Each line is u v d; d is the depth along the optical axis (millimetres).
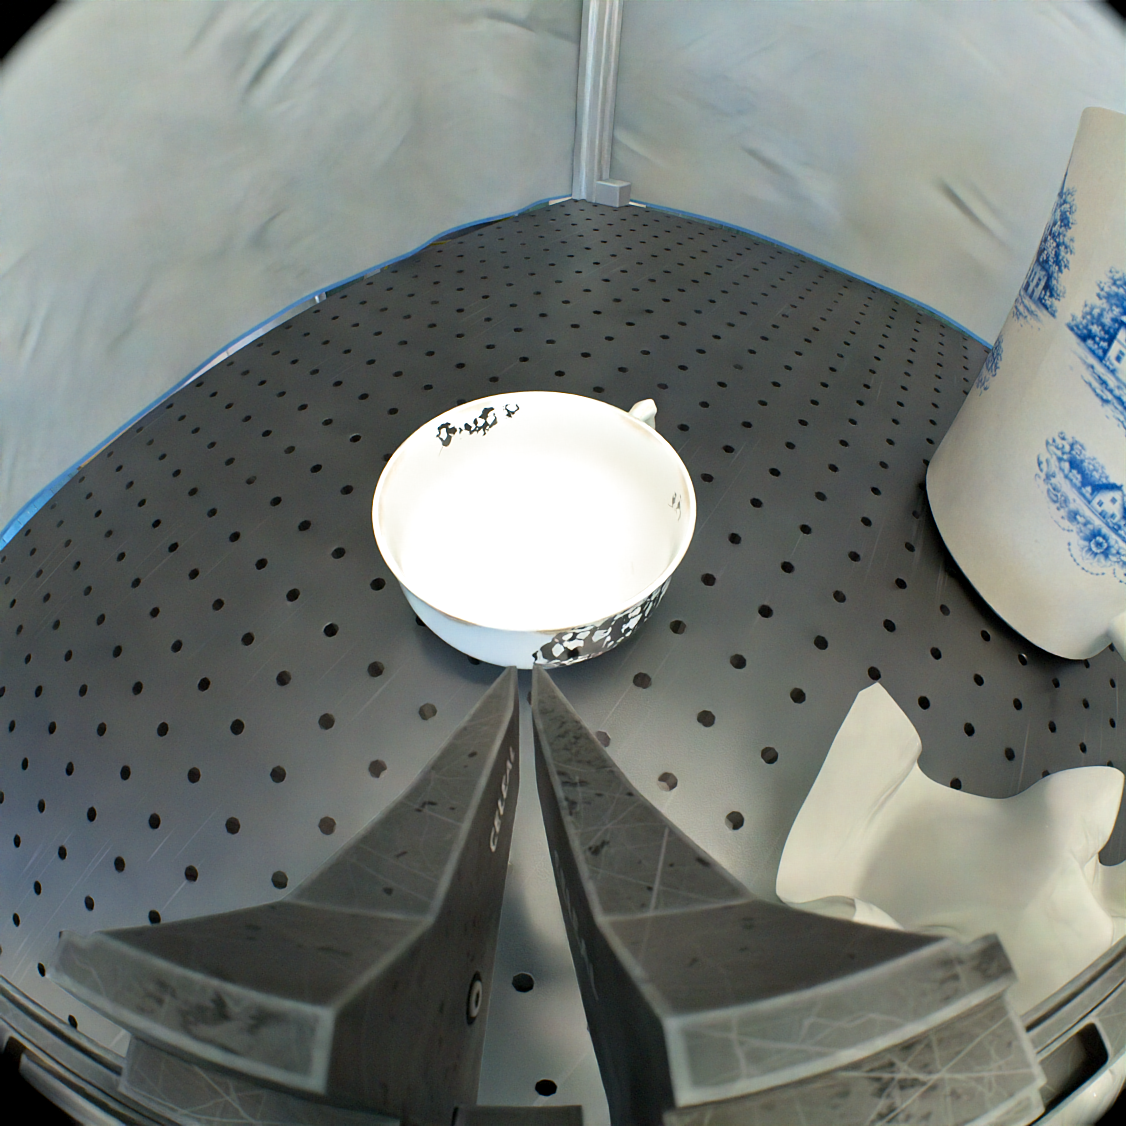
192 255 240
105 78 108
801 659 185
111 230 176
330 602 190
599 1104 93
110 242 180
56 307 170
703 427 262
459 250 401
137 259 203
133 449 241
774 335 333
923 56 237
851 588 206
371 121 282
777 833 147
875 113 309
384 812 56
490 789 66
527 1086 96
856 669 183
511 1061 101
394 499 161
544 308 333
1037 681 179
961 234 346
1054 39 141
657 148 454
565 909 67
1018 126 233
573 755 70
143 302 222
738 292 373
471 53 306
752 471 245
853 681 180
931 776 156
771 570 210
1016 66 190
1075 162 96
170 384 270
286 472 231
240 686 165
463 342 302
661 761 161
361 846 50
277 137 239
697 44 343
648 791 155
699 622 193
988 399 180
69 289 172
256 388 274
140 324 228
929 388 317
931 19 203
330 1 183
